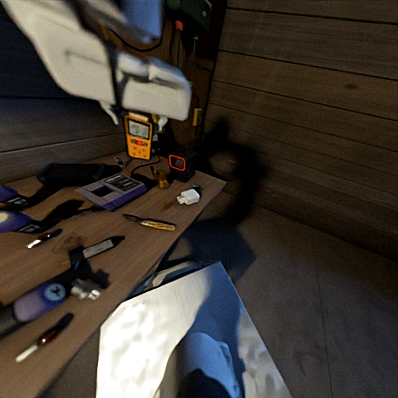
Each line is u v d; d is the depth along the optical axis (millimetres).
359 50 498
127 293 227
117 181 357
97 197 305
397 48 463
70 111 369
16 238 259
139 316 291
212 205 1491
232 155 1184
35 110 318
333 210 1174
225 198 1626
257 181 1306
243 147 1064
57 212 316
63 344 175
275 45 577
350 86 576
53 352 169
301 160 939
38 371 158
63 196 353
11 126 304
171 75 163
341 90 597
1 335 151
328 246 1334
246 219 1418
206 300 333
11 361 160
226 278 379
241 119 895
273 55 603
